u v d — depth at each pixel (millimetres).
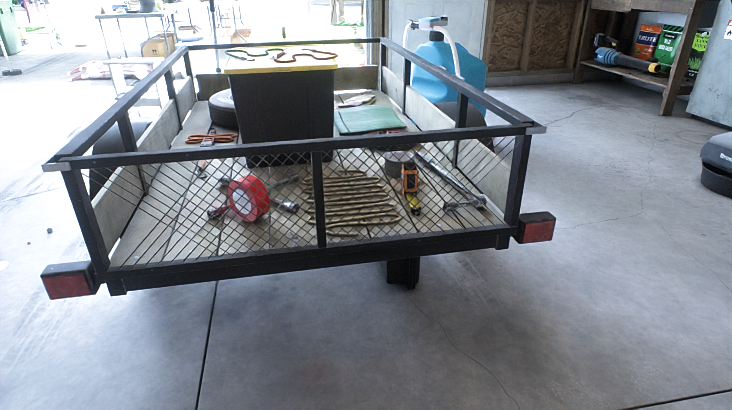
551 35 4722
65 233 2183
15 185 2689
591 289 1749
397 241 1231
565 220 2228
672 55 4060
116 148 1642
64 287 1134
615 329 1555
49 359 1469
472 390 1338
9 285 1823
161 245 1236
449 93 2966
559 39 4758
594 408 1279
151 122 1828
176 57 2159
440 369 1410
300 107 1624
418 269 1719
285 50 1791
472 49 4547
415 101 2105
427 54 2962
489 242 1326
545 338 1522
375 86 2769
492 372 1397
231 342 1525
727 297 1697
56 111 4131
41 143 3352
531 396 1317
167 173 1680
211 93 2611
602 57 4395
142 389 1358
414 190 1446
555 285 1774
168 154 1012
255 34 9026
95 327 1599
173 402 1315
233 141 1988
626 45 4521
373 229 1296
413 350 1481
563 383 1356
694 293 1720
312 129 1673
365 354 1469
